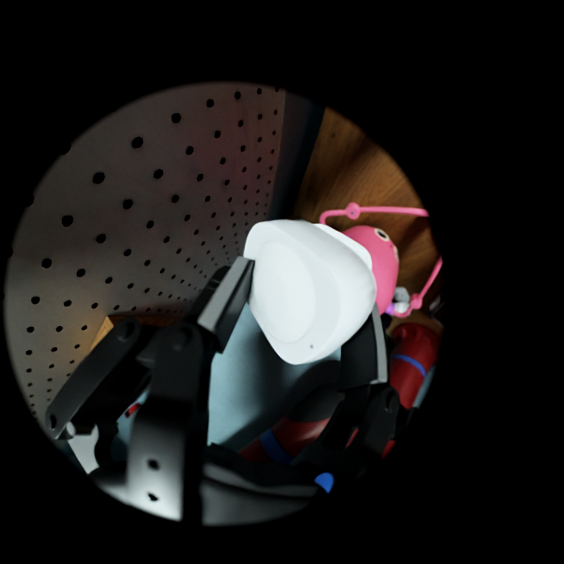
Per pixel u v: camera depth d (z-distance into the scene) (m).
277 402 0.398
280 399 0.398
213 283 0.058
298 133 0.124
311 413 0.202
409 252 0.127
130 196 0.062
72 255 0.055
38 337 0.051
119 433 0.472
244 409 0.411
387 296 0.130
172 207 0.093
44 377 0.064
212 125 0.053
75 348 0.093
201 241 0.158
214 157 0.079
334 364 0.380
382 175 0.086
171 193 0.082
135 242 0.090
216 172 0.093
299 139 0.139
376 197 0.124
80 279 0.069
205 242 0.166
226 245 0.216
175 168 0.068
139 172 0.054
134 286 0.121
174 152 0.057
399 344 0.234
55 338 0.067
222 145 0.073
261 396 0.407
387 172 0.075
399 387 0.165
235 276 0.054
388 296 0.130
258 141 0.088
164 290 0.170
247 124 0.063
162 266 0.136
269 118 0.064
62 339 0.075
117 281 0.100
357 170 0.116
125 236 0.080
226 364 0.431
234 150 0.083
